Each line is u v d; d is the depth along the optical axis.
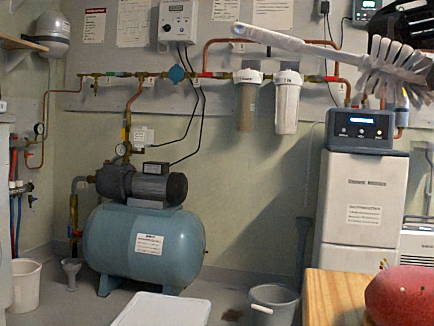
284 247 1.875
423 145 1.456
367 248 1.277
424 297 0.178
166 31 1.812
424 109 1.657
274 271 1.895
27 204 1.926
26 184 1.785
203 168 1.943
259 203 1.889
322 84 1.760
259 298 1.523
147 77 1.872
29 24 1.834
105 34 2.003
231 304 1.725
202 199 1.957
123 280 1.893
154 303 1.269
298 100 1.677
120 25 1.976
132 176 1.730
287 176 1.847
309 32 1.756
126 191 1.732
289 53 1.785
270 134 1.852
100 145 2.073
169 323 1.137
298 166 1.831
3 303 1.252
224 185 1.924
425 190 1.695
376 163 1.247
